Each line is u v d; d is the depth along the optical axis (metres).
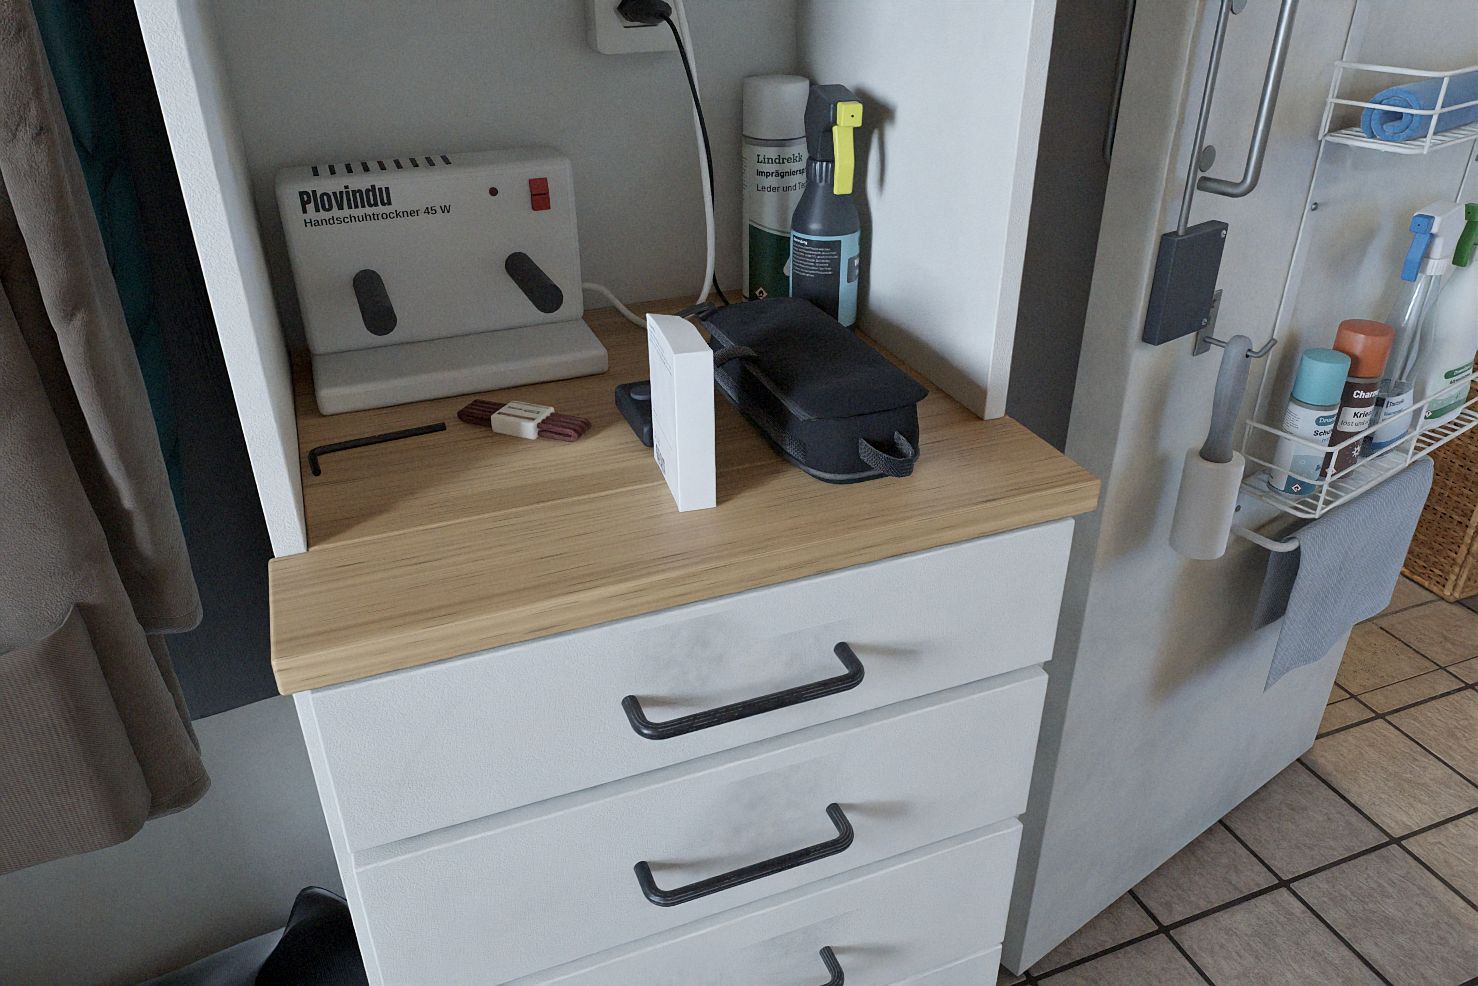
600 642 0.621
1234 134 0.906
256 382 0.585
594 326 0.959
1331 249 1.090
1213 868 1.511
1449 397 1.248
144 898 1.117
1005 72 0.687
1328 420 1.082
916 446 0.713
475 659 0.595
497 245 0.855
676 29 0.801
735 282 1.043
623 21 0.868
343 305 0.833
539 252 0.870
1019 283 0.741
